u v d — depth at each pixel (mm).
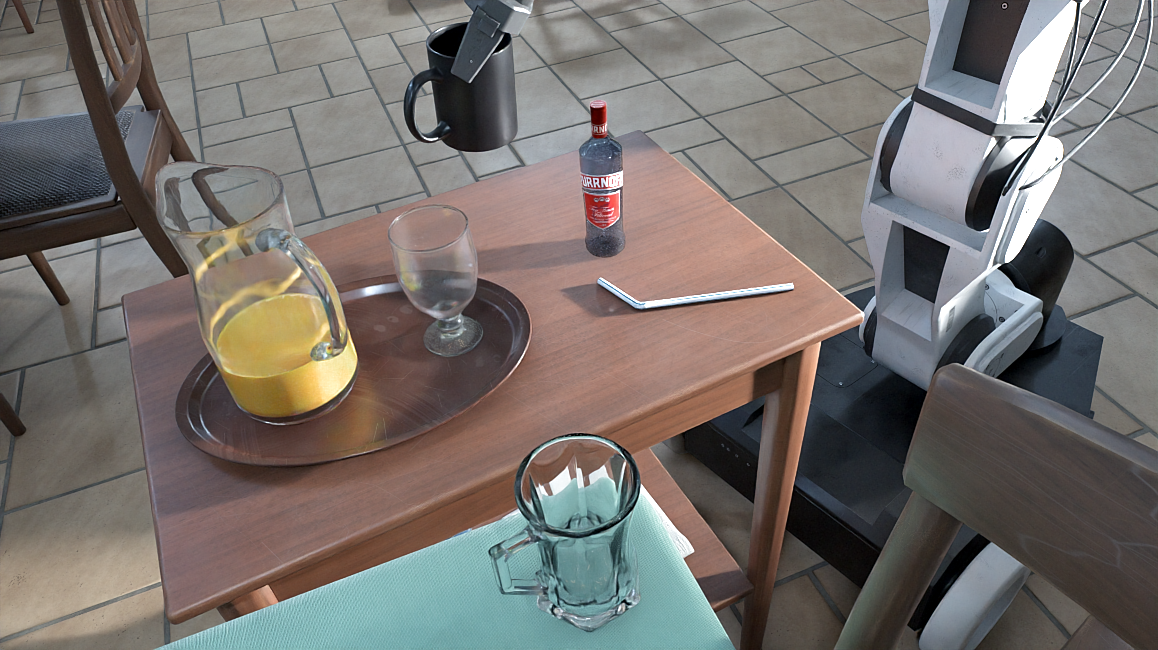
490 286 773
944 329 1157
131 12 1568
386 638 484
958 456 415
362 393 695
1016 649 1210
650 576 502
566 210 881
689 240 827
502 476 632
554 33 2948
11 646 1330
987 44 942
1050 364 1386
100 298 1988
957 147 963
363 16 3190
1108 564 372
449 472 632
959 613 1081
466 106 791
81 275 2062
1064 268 1345
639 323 741
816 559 1339
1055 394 1337
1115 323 1685
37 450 1639
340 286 787
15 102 2826
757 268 787
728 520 1405
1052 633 1224
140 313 803
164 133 1681
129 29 1503
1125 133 2198
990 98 933
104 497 1539
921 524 459
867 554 1173
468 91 780
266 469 647
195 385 706
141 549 1448
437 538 692
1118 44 2568
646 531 525
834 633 1246
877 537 1150
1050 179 974
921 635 1130
